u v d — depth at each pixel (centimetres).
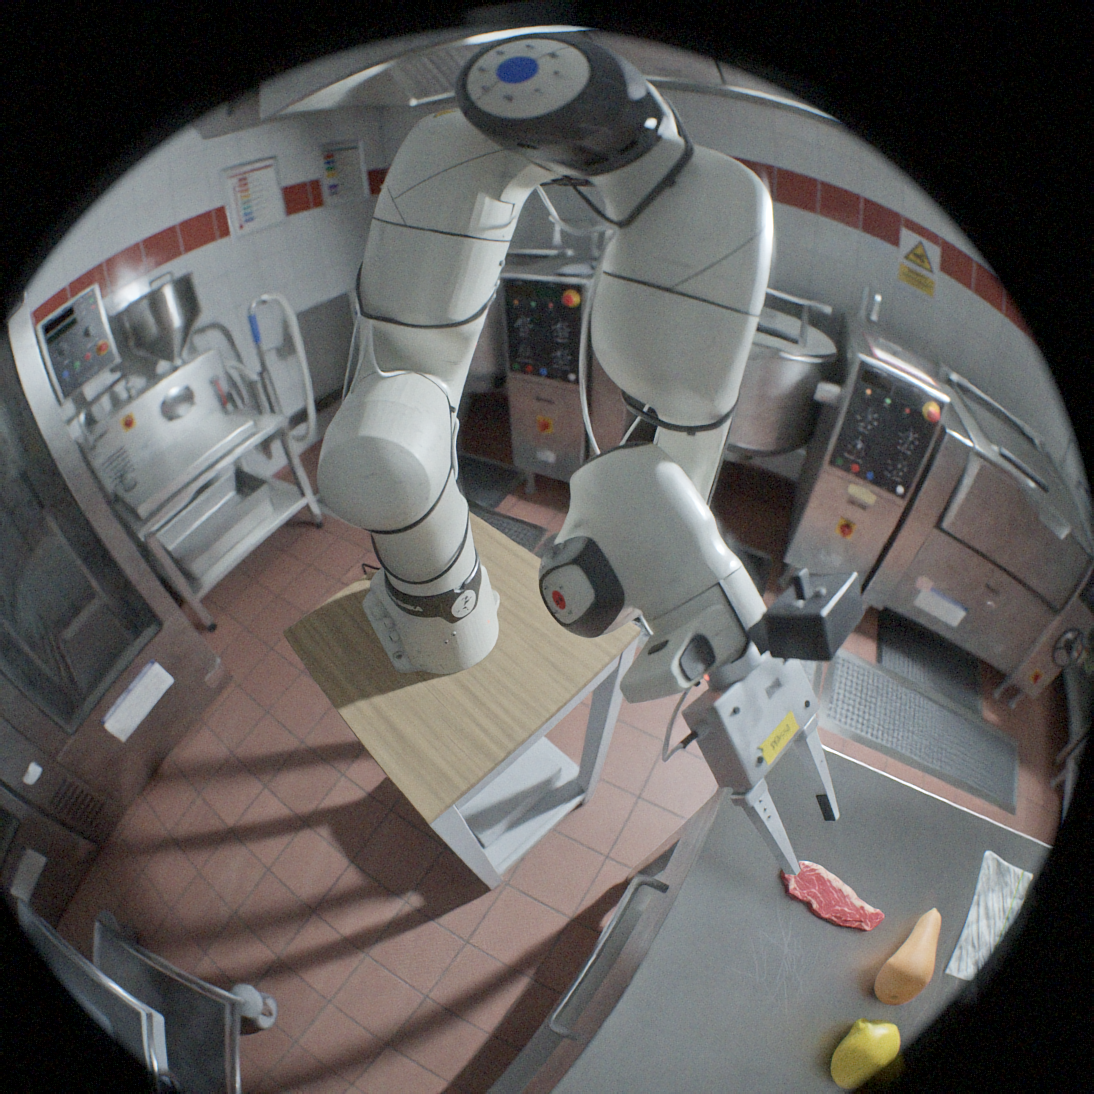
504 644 66.2
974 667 138.9
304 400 238.8
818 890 32.9
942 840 32.9
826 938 30.2
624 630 66.5
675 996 29.7
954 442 89.2
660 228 19.2
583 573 36.8
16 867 67.8
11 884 62.4
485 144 19.9
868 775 40.2
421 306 29.1
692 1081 23.3
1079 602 70.6
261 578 193.6
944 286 96.3
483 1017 89.8
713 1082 22.8
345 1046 81.6
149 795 128.1
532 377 167.2
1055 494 74.6
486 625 63.7
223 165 110.3
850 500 128.9
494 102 13.1
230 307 168.8
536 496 216.2
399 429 33.2
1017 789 98.2
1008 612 105.8
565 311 139.4
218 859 116.1
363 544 202.4
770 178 113.2
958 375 114.6
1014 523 85.7
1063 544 70.2
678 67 72.0
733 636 30.3
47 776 88.1
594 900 109.8
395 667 63.7
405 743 57.3
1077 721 84.2
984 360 104.3
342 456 32.3
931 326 115.9
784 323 132.2
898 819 36.2
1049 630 89.8
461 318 31.2
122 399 142.9
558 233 142.0
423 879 115.6
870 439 110.6
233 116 87.5
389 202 23.4
